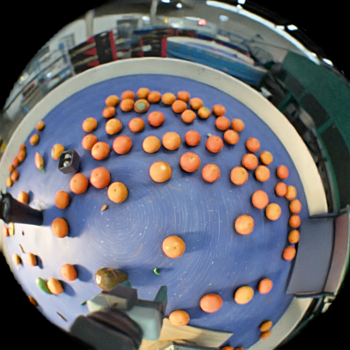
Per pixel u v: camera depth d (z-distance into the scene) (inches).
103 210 13.13
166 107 21.62
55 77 39.01
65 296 6.65
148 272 11.60
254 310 10.19
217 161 18.64
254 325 8.57
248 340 6.55
